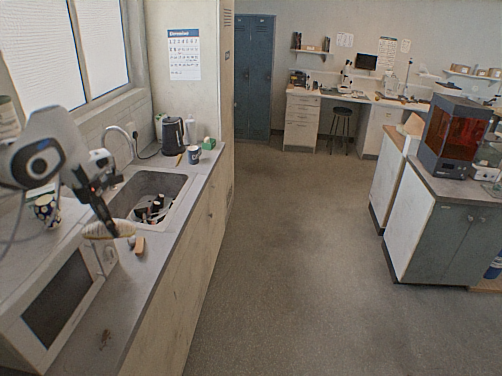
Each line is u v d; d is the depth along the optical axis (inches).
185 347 56.34
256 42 138.14
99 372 26.13
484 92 145.74
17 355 22.68
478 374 56.77
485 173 65.66
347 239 99.46
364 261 90.09
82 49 48.96
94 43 53.09
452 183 65.29
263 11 145.53
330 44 149.31
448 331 66.24
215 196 76.84
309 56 154.53
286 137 155.81
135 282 37.21
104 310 32.74
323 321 71.17
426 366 58.75
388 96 144.05
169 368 46.57
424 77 148.58
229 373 58.73
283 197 121.40
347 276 84.68
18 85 36.76
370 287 80.69
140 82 70.84
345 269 87.20
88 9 49.41
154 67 71.49
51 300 26.07
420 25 135.22
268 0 142.17
